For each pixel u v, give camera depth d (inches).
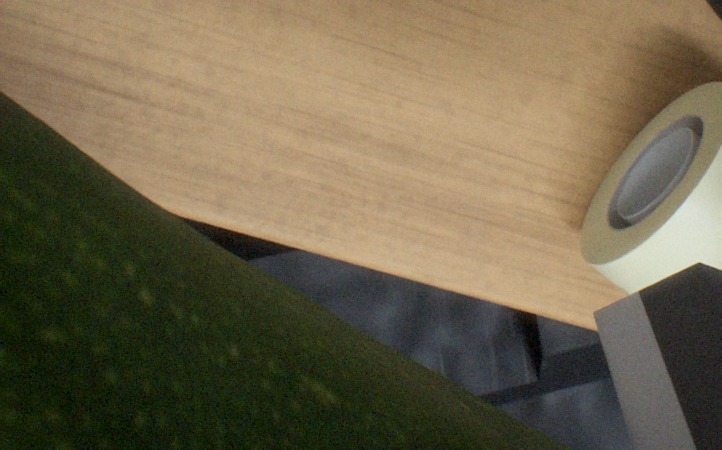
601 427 48.50
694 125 17.18
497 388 46.73
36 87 16.29
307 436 3.21
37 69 16.29
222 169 16.78
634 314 4.02
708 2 17.85
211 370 3.02
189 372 2.96
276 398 3.17
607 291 17.90
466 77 17.46
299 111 16.99
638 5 17.98
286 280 45.10
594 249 16.84
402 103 17.28
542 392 47.57
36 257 2.72
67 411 2.67
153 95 16.59
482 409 4.18
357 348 3.57
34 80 16.28
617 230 16.68
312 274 45.29
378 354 3.70
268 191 16.90
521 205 17.63
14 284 2.66
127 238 2.95
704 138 16.38
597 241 16.91
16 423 2.57
